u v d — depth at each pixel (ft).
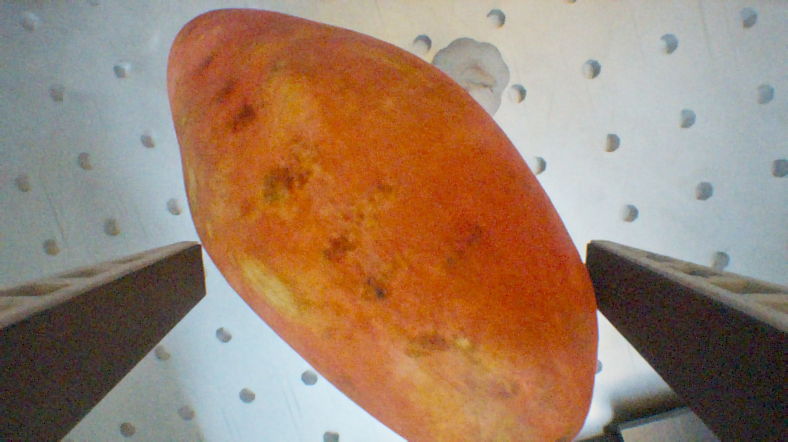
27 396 0.187
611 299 0.309
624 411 1.029
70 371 0.211
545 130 0.954
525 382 0.267
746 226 0.960
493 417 0.271
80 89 0.991
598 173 0.960
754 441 0.184
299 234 0.287
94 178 1.016
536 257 0.284
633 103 0.938
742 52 0.914
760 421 0.181
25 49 0.985
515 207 0.292
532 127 0.954
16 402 0.181
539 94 0.945
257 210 0.298
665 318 0.246
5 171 1.024
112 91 0.988
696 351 0.220
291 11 0.947
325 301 0.290
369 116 0.282
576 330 0.281
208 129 0.345
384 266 0.269
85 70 0.984
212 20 0.471
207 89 0.377
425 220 0.268
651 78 0.929
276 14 0.440
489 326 0.263
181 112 0.409
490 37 0.934
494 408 0.270
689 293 0.225
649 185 0.959
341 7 0.941
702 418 0.216
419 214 0.268
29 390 0.188
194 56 0.436
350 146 0.278
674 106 0.935
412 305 0.266
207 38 0.437
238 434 1.084
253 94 0.331
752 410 0.185
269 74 0.328
